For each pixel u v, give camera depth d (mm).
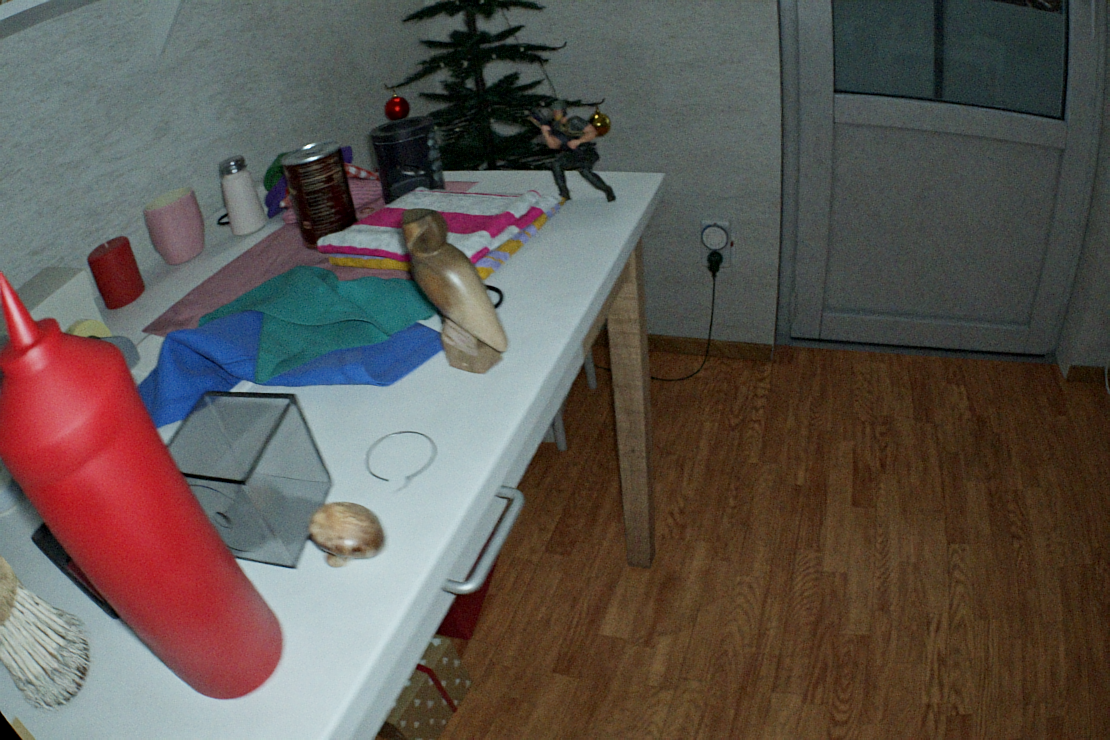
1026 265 1430
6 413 165
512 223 692
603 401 1631
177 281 733
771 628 1001
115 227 776
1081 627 779
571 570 1182
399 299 590
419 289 616
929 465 1268
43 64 595
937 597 968
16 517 356
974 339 1561
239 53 973
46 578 306
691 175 1523
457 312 472
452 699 903
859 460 1328
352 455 431
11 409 166
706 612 1057
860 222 1558
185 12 834
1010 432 1292
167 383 475
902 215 1507
